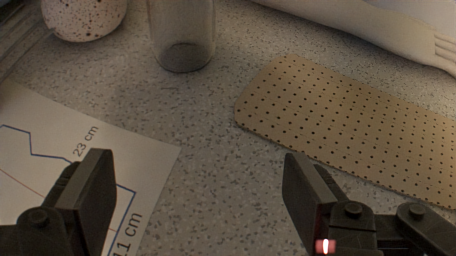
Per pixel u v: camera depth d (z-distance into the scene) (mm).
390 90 334
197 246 145
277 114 247
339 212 75
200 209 163
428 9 473
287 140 231
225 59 275
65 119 154
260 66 287
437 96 357
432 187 246
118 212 134
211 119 219
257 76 271
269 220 178
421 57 371
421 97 344
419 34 392
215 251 147
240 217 171
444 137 301
